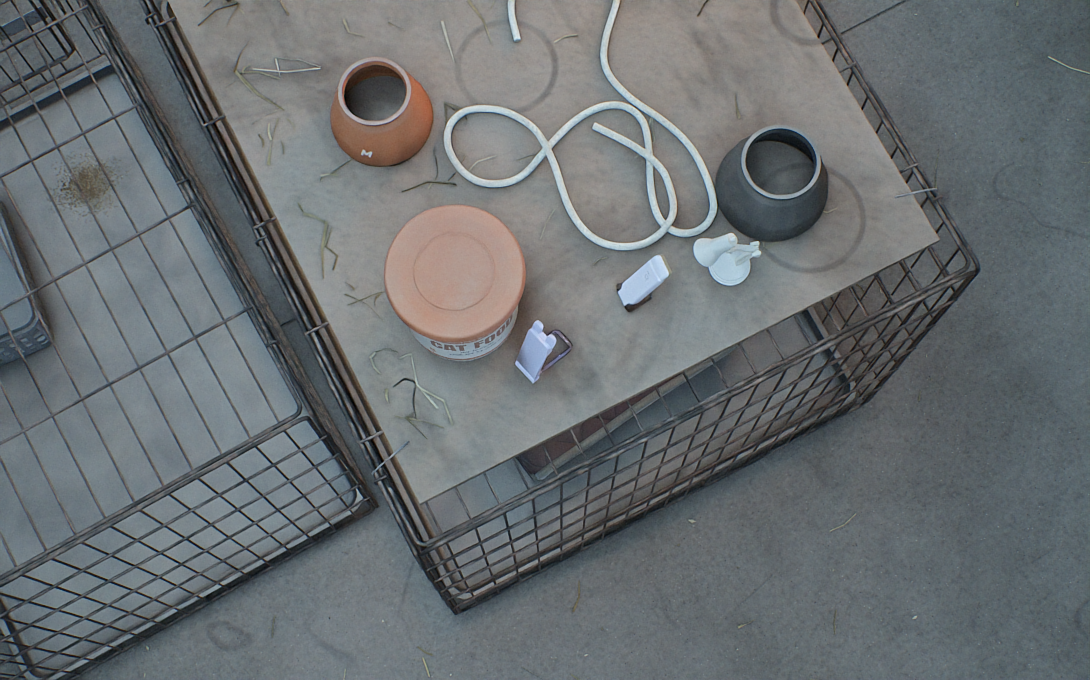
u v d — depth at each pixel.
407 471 1.923
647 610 2.665
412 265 1.831
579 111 2.031
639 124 2.026
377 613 2.668
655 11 2.062
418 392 1.946
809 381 2.739
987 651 2.643
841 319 2.780
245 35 2.060
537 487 1.931
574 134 2.023
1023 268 2.798
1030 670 2.635
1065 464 2.716
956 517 2.696
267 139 2.026
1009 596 2.664
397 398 1.945
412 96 1.958
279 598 2.676
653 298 1.971
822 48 2.048
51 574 2.674
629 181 2.008
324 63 2.050
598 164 2.013
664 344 1.957
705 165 2.012
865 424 2.736
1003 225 2.817
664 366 1.951
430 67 2.047
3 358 2.716
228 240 2.422
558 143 2.021
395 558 2.690
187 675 2.647
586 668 2.643
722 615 2.662
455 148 2.020
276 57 2.052
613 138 2.015
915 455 2.722
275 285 2.805
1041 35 2.902
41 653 2.643
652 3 2.065
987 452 2.722
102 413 2.738
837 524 2.696
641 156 2.015
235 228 2.831
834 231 1.989
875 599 2.665
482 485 2.702
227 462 1.972
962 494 2.705
